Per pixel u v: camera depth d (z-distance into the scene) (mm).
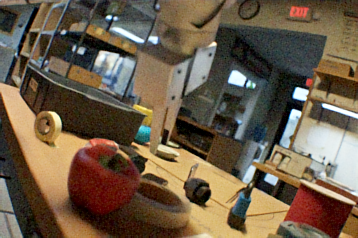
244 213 446
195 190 508
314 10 2728
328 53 2526
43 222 287
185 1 296
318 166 2114
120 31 9491
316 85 2565
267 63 5882
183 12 304
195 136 3749
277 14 3091
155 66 334
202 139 3639
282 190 2506
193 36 321
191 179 527
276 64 6055
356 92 2213
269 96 6261
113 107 689
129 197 318
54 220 266
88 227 276
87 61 7227
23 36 8171
